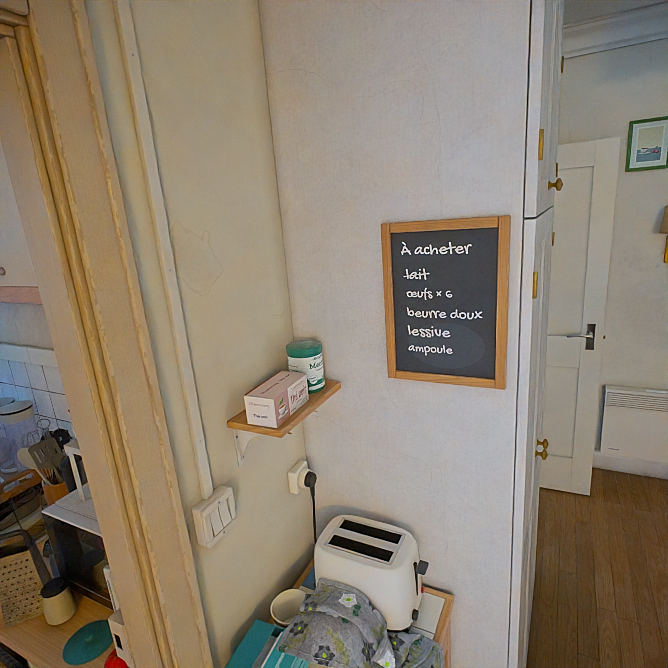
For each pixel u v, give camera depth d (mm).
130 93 668
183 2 752
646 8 2161
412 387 1001
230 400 916
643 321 2627
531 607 1877
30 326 1586
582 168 2262
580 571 2161
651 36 2264
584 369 2502
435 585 1123
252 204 945
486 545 1025
